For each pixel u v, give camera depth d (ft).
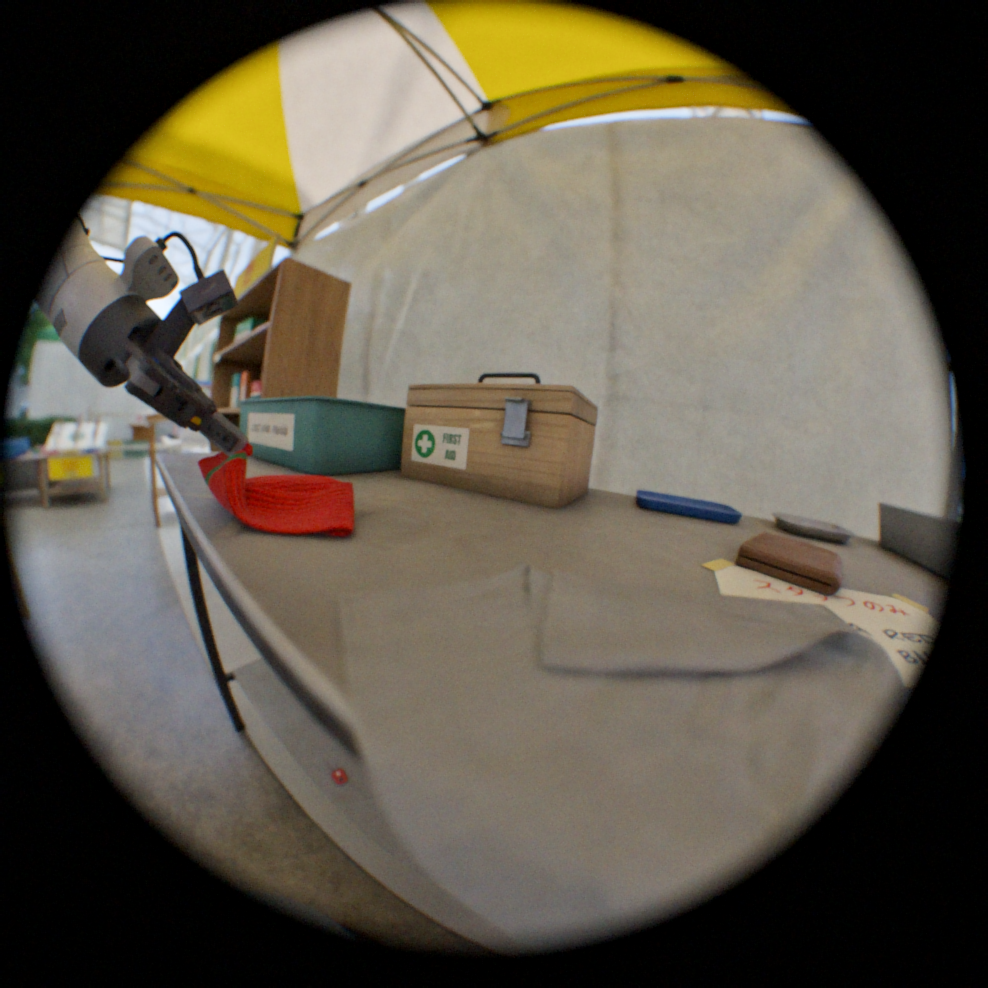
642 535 0.956
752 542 0.723
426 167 3.246
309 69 1.922
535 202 2.574
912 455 1.082
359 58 1.863
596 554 0.755
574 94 2.074
